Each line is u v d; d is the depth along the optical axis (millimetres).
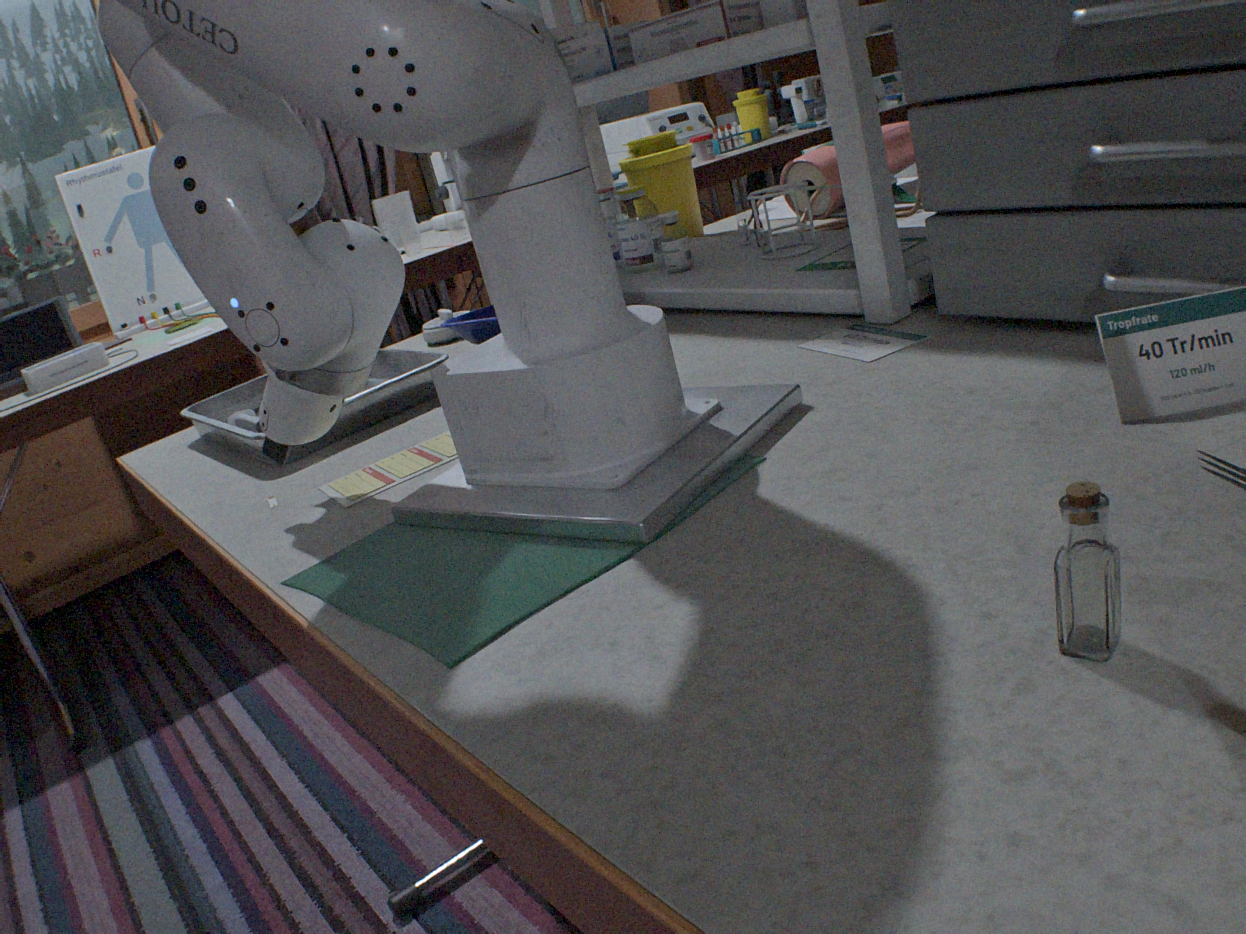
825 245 991
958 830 277
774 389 647
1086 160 572
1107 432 496
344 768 1688
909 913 254
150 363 1877
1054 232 612
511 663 433
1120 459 464
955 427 552
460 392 593
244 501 769
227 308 567
